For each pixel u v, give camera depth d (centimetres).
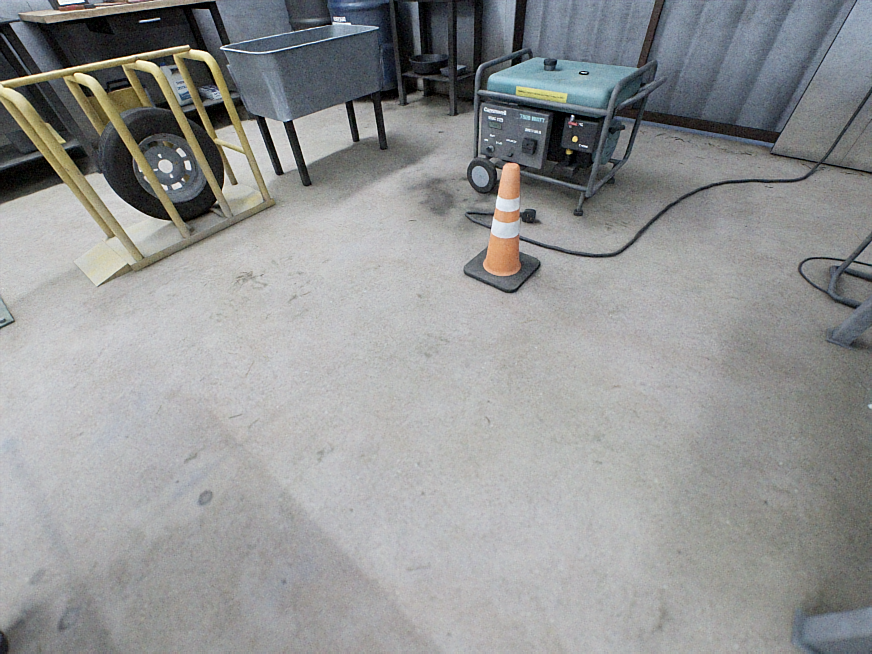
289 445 110.3
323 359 133.1
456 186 223.5
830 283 145.8
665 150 249.1
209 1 268.7
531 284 157.3
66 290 167.9
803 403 112.9
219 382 127.7
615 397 117.3
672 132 271.3
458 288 157.4
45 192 244.0
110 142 159.6
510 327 140.3
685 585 82.6
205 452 109.8
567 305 147.5
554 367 126.5
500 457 105.2
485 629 78.8
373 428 113.2
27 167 272.3
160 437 113.8
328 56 202.6
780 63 223.4
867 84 196.5
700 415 111.7
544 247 175.7
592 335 135.9
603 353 129.8
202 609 83.1
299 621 81.0
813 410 111.1
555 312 145.0
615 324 139.2
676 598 81.0
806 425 107.9
